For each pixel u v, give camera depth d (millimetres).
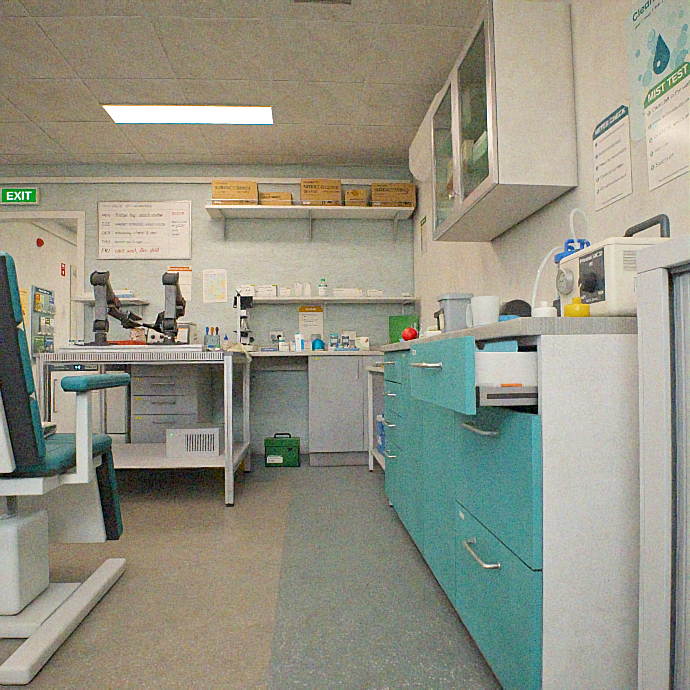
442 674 1314
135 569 2013
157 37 2739
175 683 1281
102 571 1868
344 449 3982
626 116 1548
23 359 1298
